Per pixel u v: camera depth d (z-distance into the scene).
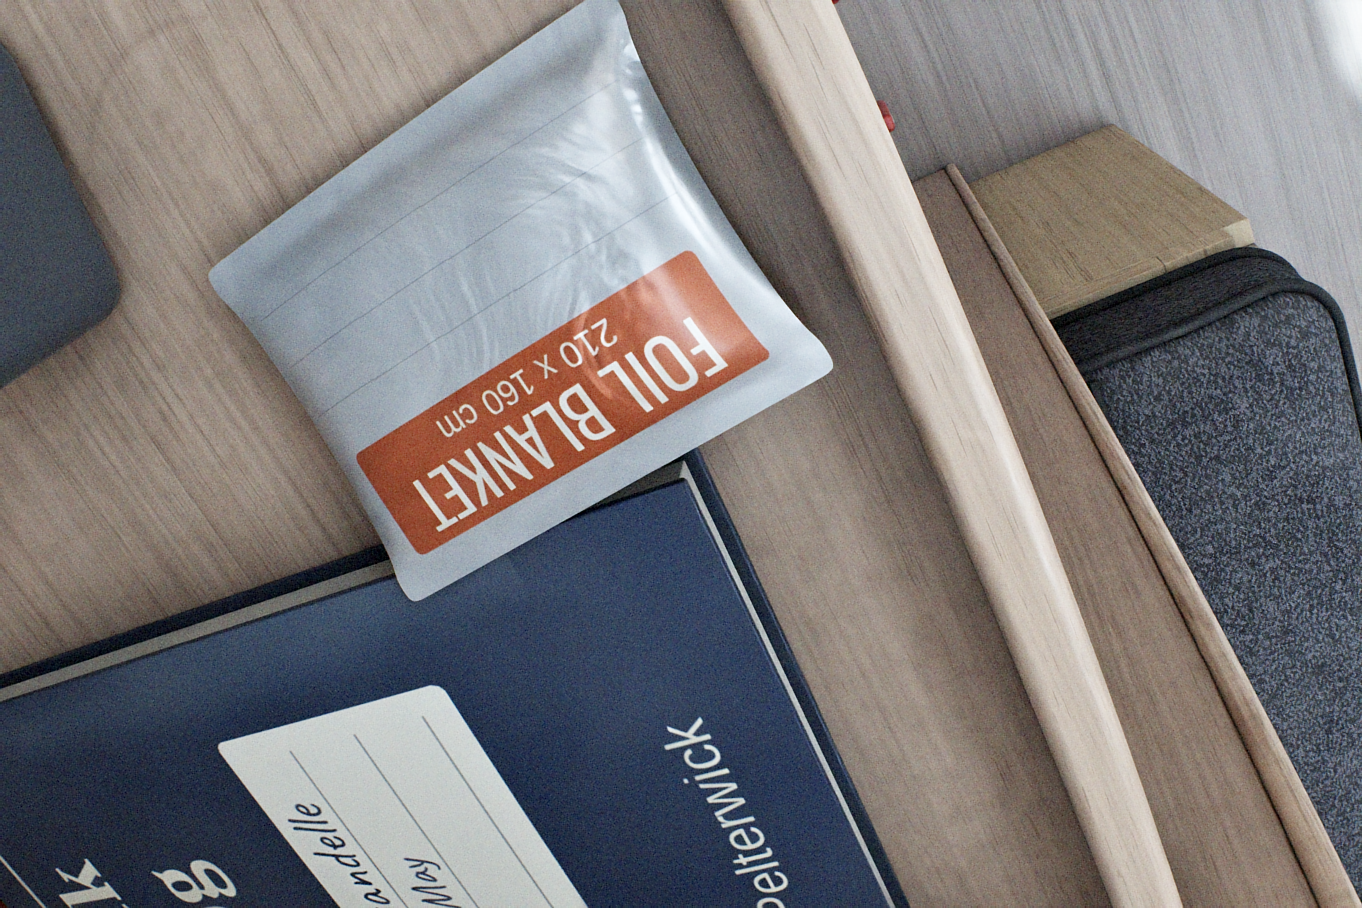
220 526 0.232
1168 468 0.622
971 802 0.245
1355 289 1.011
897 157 0.169
